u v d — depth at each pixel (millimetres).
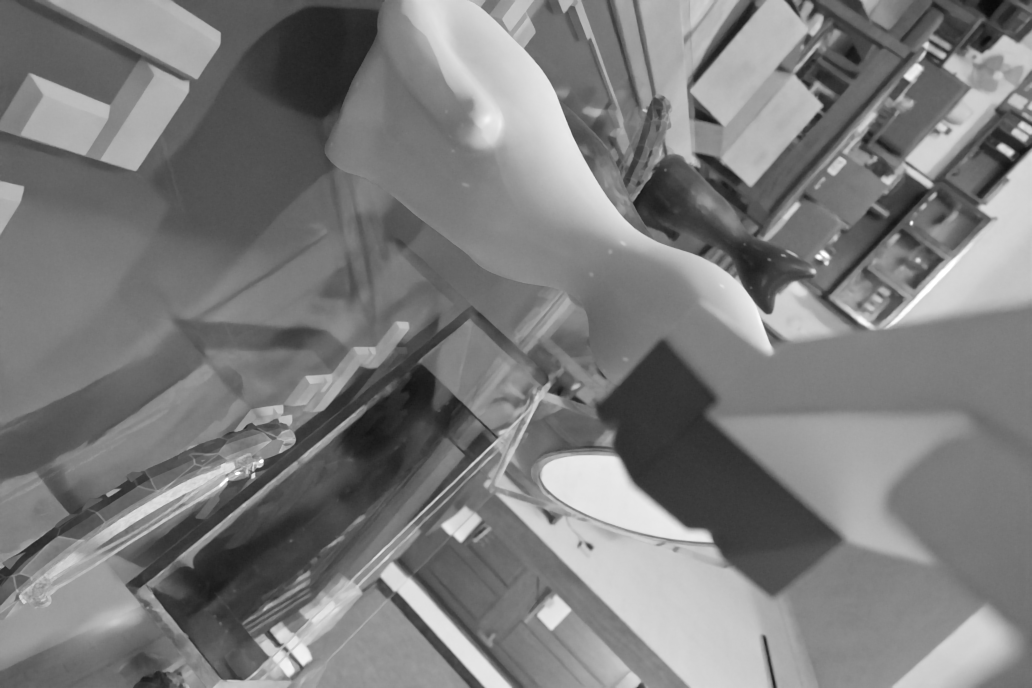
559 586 3330
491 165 133
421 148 140
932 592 4060
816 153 2781
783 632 5111
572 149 138
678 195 388
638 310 124
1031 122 6058
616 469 347
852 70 3085
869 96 2724
